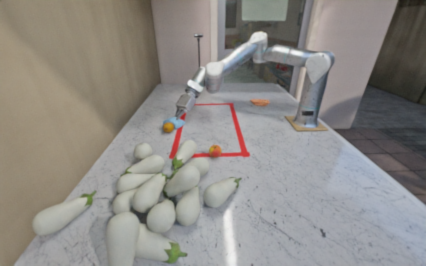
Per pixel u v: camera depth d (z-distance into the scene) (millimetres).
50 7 705
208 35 2087
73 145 815
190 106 1152
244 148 965
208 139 1041
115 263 412
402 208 644
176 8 1958
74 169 819
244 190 718
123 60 1302
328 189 721
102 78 1043
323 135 1080
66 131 776
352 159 884
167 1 1927
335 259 503
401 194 698
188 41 2109
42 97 667
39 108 655
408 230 573
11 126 561
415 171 1899
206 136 1069
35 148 638
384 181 758
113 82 1163
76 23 843
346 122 2658
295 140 1032
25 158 602
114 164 849
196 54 2176
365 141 2399
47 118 686
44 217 530
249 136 1070
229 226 587
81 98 870
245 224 593
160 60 2193
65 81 774
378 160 2058
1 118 534
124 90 1313
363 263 494
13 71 568
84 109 890
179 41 2106
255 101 1523
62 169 752
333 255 511
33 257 504
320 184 744
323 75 1003
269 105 1487
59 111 741
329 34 2120
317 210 638
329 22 2064
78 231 570
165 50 2144
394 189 720
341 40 2153
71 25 812
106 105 1081
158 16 1986
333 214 624
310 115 1115
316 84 1031
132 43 1457
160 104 1499
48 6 696
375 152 2188
